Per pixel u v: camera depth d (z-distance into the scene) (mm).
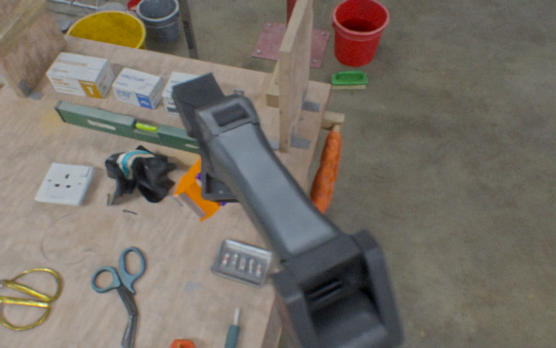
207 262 830
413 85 2135
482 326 1543
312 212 391
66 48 1141
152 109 1029
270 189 415
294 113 928
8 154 969
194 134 546
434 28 2340
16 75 1011
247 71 1091
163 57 1121
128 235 862
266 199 408
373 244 357
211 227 868
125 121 948
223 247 843
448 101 2078
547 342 1515
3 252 849
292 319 341
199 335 761
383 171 1881
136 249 836
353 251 357
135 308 781
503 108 2048
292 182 420
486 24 2345
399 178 1861
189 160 953
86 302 795
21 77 1026
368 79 2162
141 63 1110
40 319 774
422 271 1647
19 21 956
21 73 1024
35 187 924
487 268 1650
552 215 1760
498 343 1514
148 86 1007
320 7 2451
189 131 580
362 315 380
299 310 341
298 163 944
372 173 1877
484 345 1511
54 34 1100
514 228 1733
